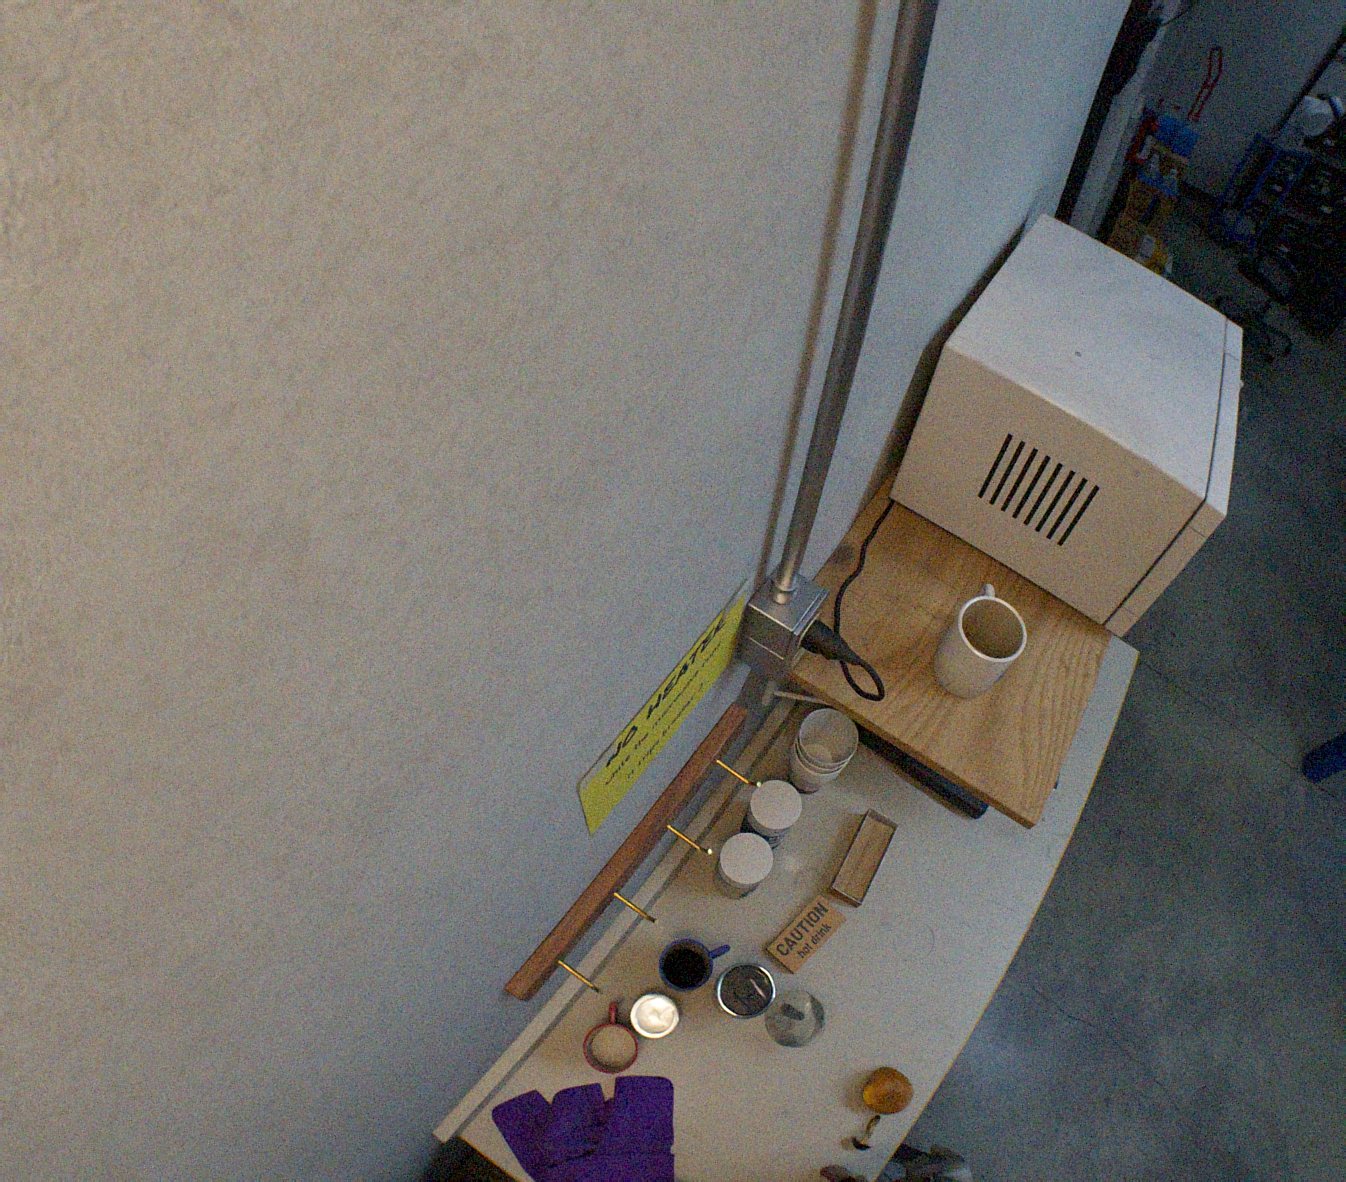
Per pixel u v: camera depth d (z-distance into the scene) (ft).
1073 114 3.022
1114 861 6.720
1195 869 6.593
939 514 2.998
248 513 0.537
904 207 1.497
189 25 0.287
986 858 3.975
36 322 0.306
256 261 0.422
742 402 1.314
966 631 2.719
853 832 4.074
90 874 0.523
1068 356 2.438
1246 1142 5.035
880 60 0.997
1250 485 9.858
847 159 1.115
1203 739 7.462
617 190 0.704
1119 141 7.645
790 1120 3.182
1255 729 7.509
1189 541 2.246
